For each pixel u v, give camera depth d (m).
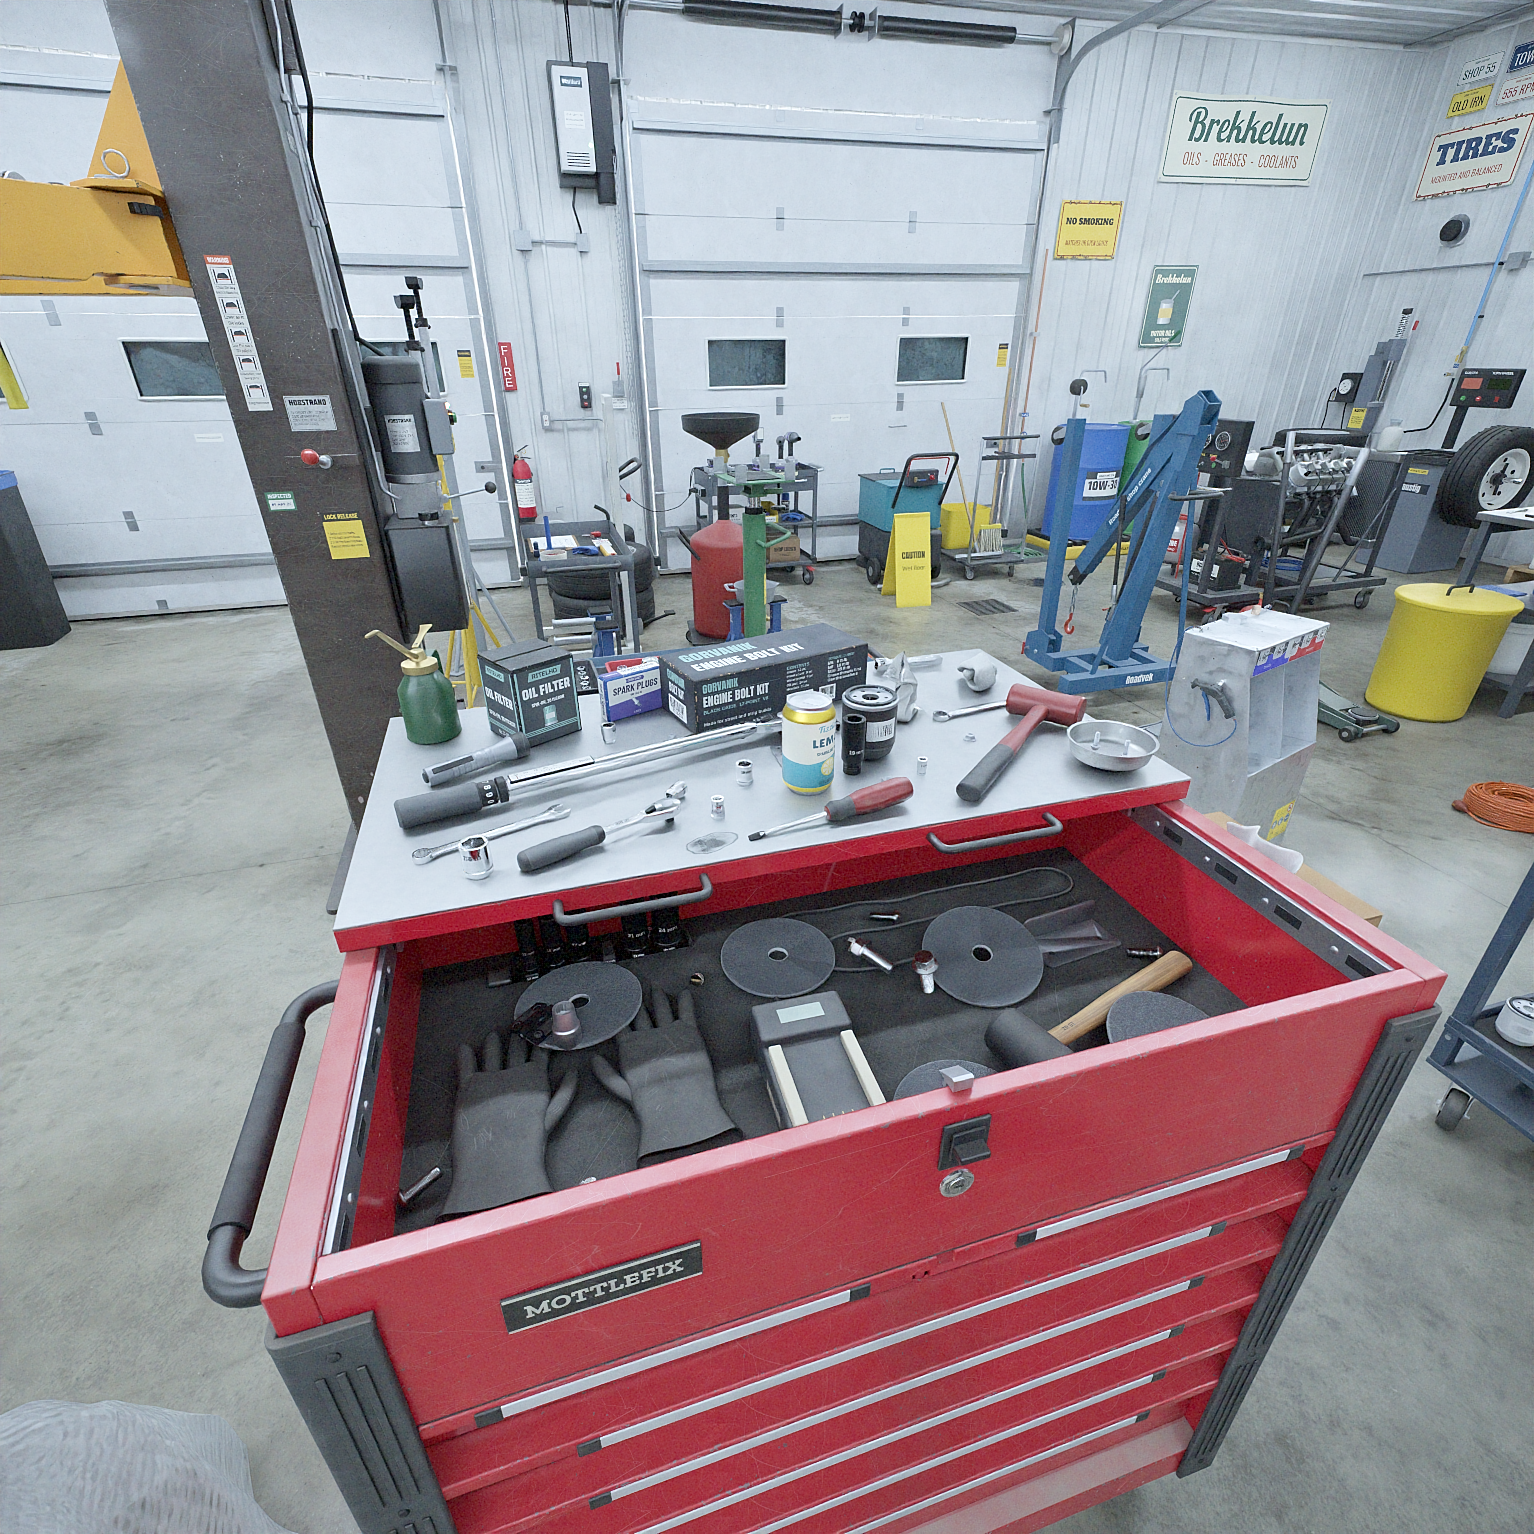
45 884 2.859
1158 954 1.028
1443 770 3.495
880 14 5.393
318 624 2.399
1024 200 6.109
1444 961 2.435
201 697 4.371
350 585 2.376
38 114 4.485
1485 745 3.702
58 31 4.412
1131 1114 0.723
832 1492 0.899
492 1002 0.987
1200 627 2.601
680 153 5.368
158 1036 2.221
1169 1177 0.796
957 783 1.039
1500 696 4.195
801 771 0.991
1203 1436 1.140
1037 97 5.876
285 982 2.401
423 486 2.470
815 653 1.225
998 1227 0.745
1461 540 6.333
